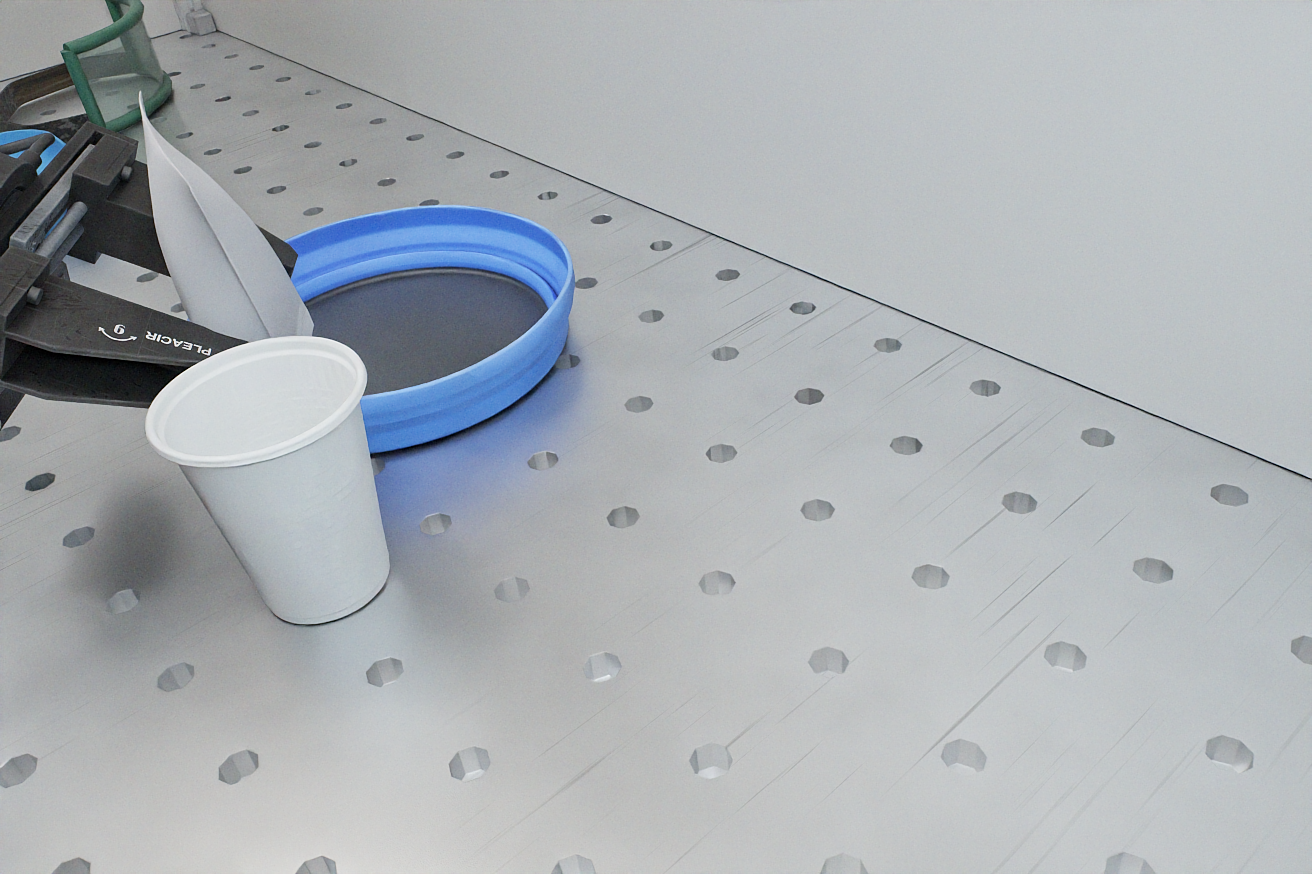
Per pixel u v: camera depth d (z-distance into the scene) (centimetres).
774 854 29.7
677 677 35.0
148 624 39.3
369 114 80.0
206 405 37.3
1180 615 35.0
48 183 40.6
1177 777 30.4
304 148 75.7
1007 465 41.7
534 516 42.0
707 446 44.4
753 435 44.7
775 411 45.9
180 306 59.2
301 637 38.0
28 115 87.4
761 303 53.1
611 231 60.9
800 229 53.8
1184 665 33.4
